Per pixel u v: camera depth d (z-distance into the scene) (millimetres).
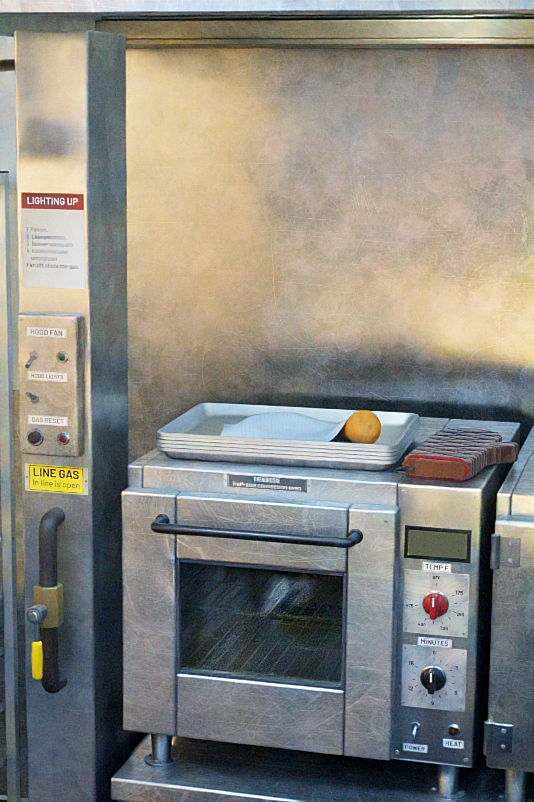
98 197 2869
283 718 2906
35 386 2876
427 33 3223
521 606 2749
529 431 3497
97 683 3007
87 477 2918
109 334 2964
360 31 3257
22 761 3969
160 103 3585
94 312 2882
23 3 2310
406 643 2868
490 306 3472
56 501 2943
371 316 3544
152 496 2897
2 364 3705
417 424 3157
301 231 3552
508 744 2796
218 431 3115
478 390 3511
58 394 2867
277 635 3444
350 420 2972
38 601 2915
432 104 3429
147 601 2936
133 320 3691
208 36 3341
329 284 3556
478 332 3489
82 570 2954
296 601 3422
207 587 3384
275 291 3591
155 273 3658
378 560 2807
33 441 2883
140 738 3443
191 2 2246
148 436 3731
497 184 3423
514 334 3469
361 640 2841
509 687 2780
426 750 2892
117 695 3121
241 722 2929
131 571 2934
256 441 2934
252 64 3516
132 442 3744
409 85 3435
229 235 3597
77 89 2796
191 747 3150
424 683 2860
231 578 3560
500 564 2744
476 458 2868
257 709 2916
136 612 2946
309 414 3230
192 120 3573
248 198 3570
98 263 2888
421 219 3478
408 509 2824
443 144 3438
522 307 3454
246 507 2854
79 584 2960
